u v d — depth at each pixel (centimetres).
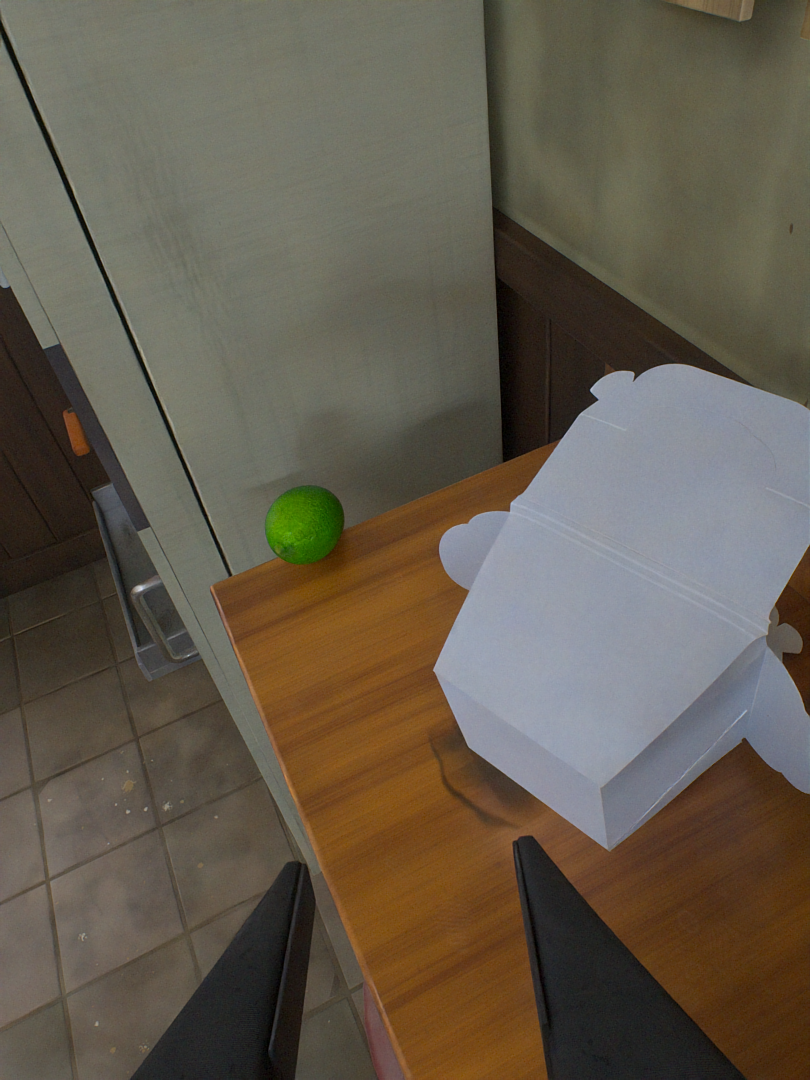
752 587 34.5
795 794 41.0
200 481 68.9
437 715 46.6
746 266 45.1
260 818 141.7
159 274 56.5
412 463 78.4
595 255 58.1
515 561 38.9
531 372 74.9
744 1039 34.0
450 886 39.9
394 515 58.6
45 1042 120.9
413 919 39.0
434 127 58.5
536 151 59.8
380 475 77.6
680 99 44.7
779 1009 34.6
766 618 33.9
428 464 79.4
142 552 113.1
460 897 39.4
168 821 143.6
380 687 48.4
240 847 138.4
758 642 34.1
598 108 51.4
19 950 130.8
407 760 44.9
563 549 38.3
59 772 153.2
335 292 63.3
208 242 56.6
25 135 48.1
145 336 58.8
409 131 57.9
